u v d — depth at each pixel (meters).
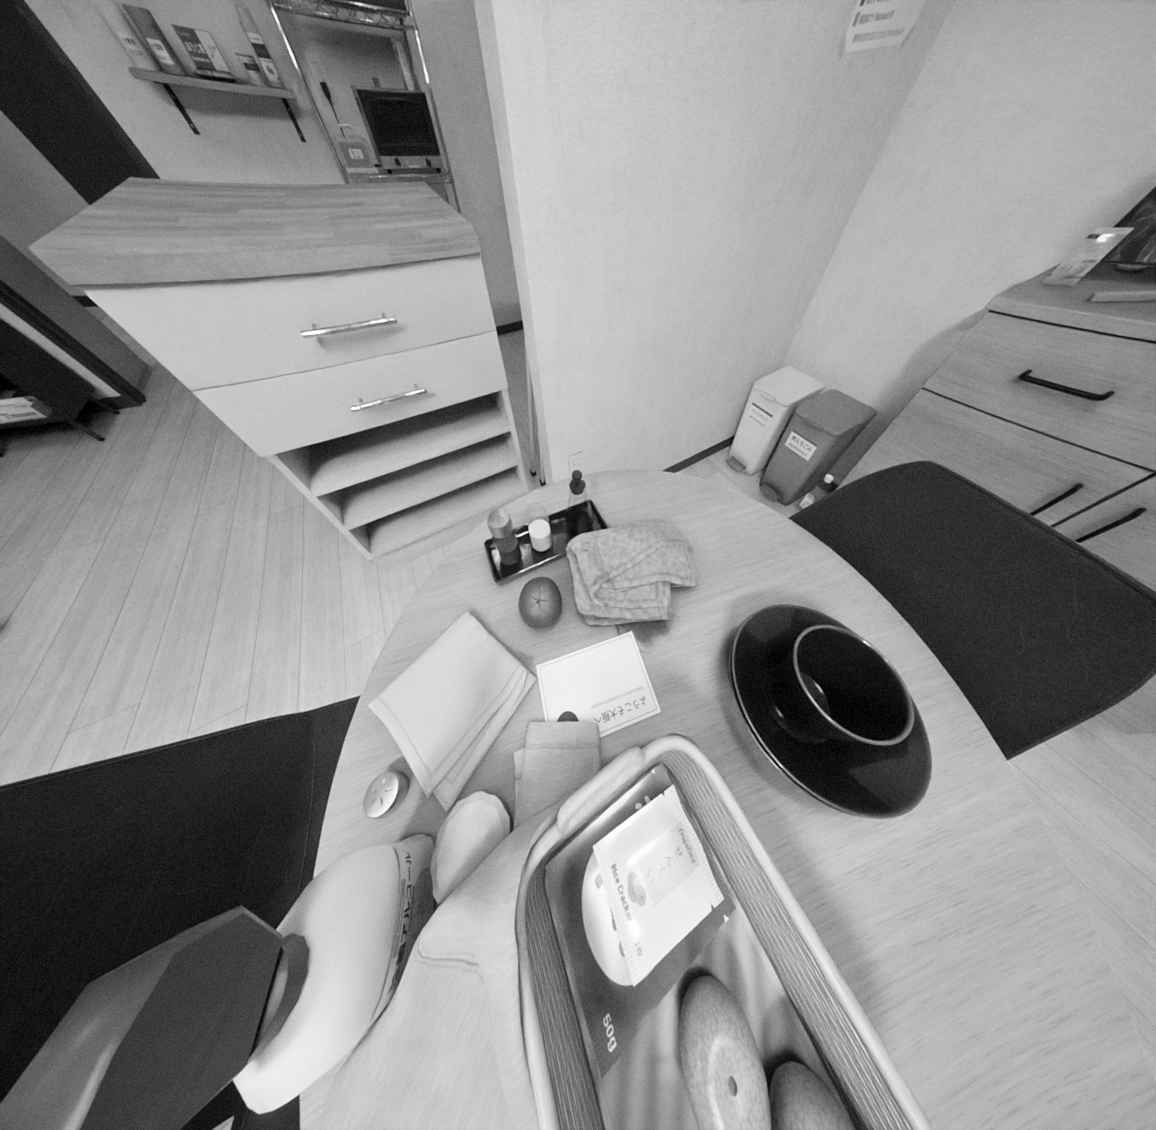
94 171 2.444
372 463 1.056
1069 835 0.889
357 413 0.891
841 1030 0.204
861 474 1.161
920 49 0.974
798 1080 0.217
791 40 0.780
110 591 1.311
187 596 1.294
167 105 1.548
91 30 1.425
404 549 1.325
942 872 0.296
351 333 0.783
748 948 0.263
